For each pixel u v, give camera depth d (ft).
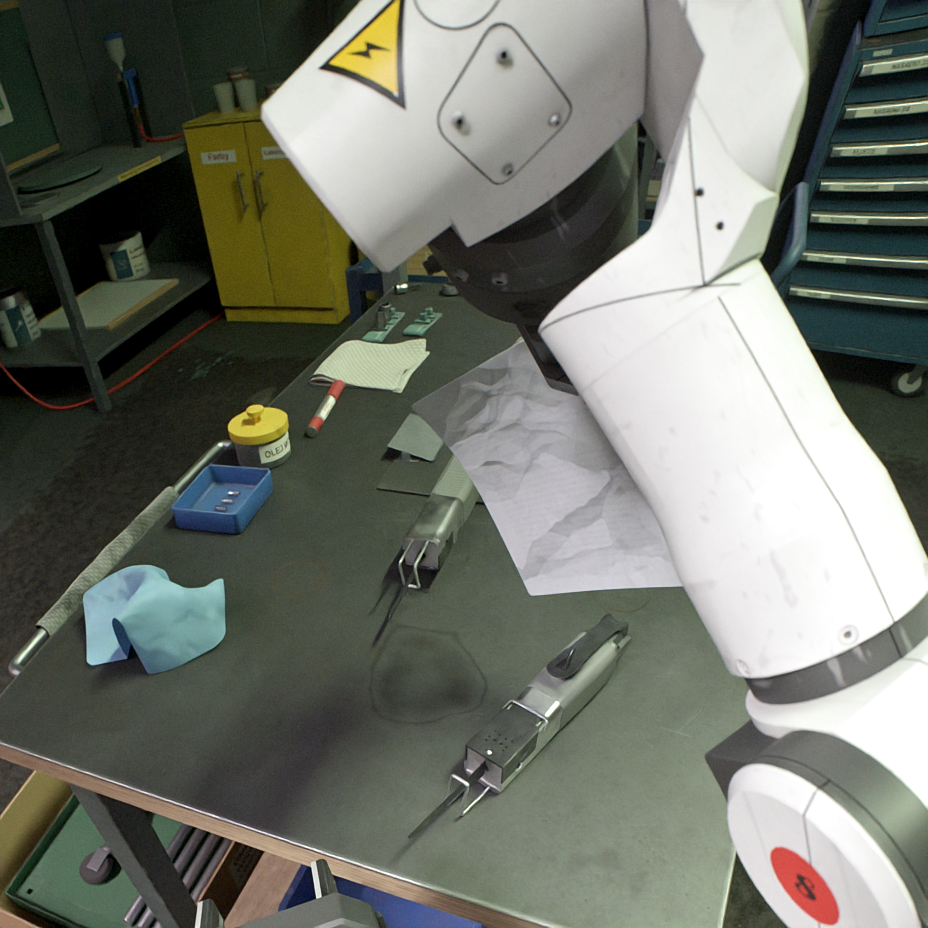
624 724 2.101
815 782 0.601
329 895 1.280
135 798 2.259
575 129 0.633
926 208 6.523
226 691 2.376
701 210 0.549
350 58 0.578
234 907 4.377
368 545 2.718
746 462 0.622
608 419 0.699
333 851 1.987
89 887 5.195
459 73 0.563
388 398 3.381
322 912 1.248
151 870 3.189
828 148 6.506
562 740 2.097
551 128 0.617
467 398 1.560
